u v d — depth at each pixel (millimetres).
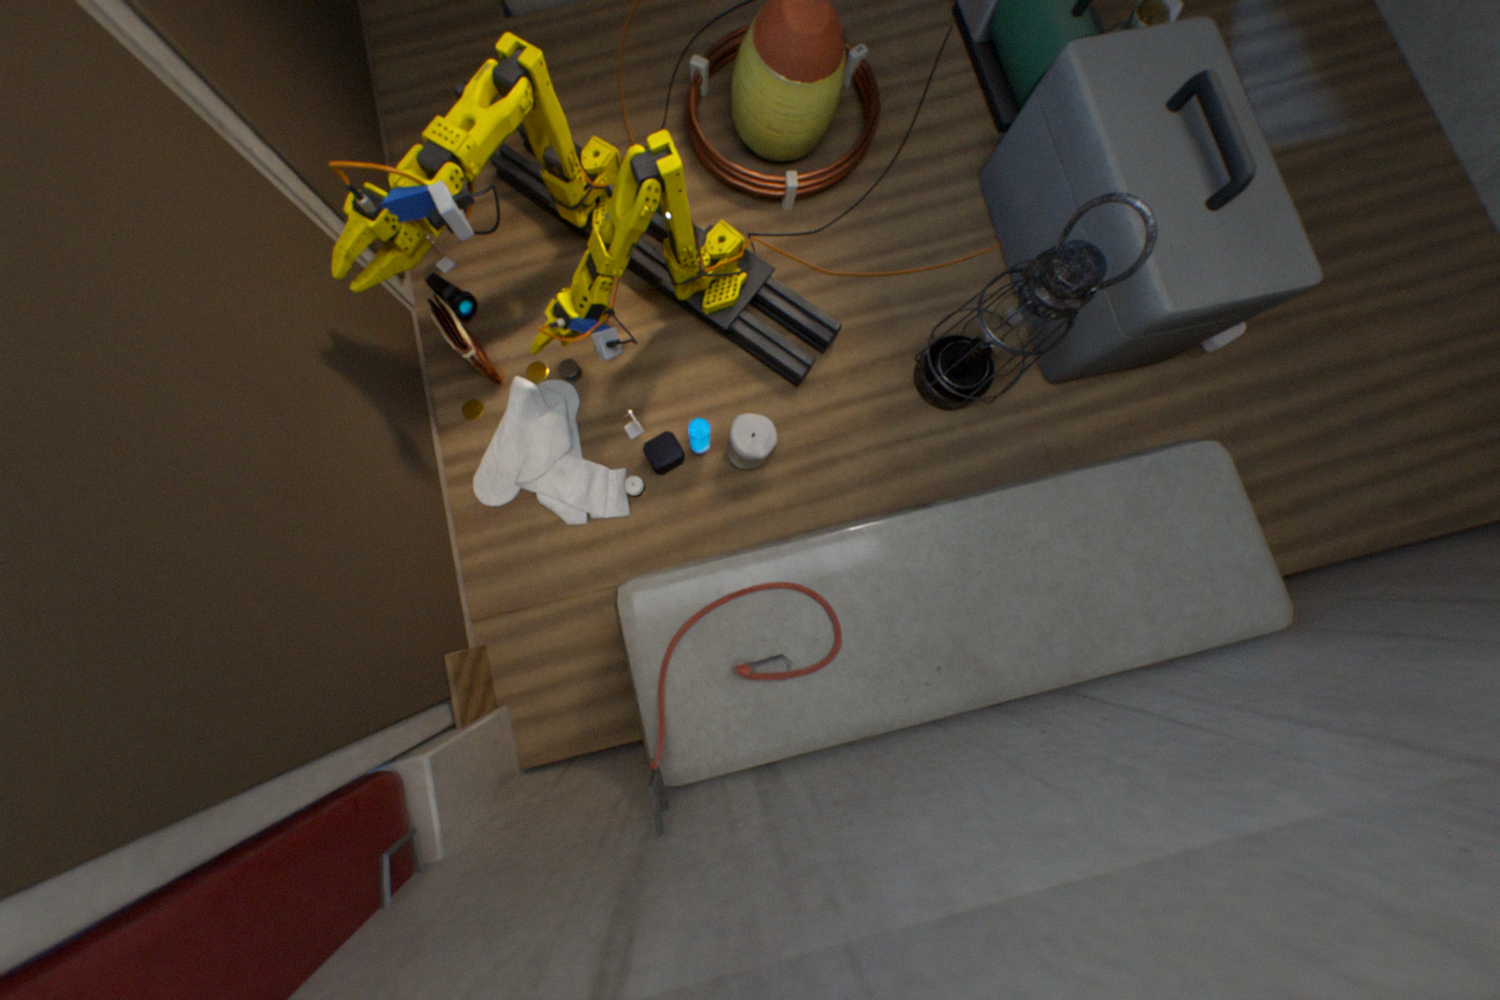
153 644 293
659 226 742
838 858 321
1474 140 776
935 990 208
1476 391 737
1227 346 750
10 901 221
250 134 495
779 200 791
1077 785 336
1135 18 707
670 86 818
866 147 762
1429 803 246
